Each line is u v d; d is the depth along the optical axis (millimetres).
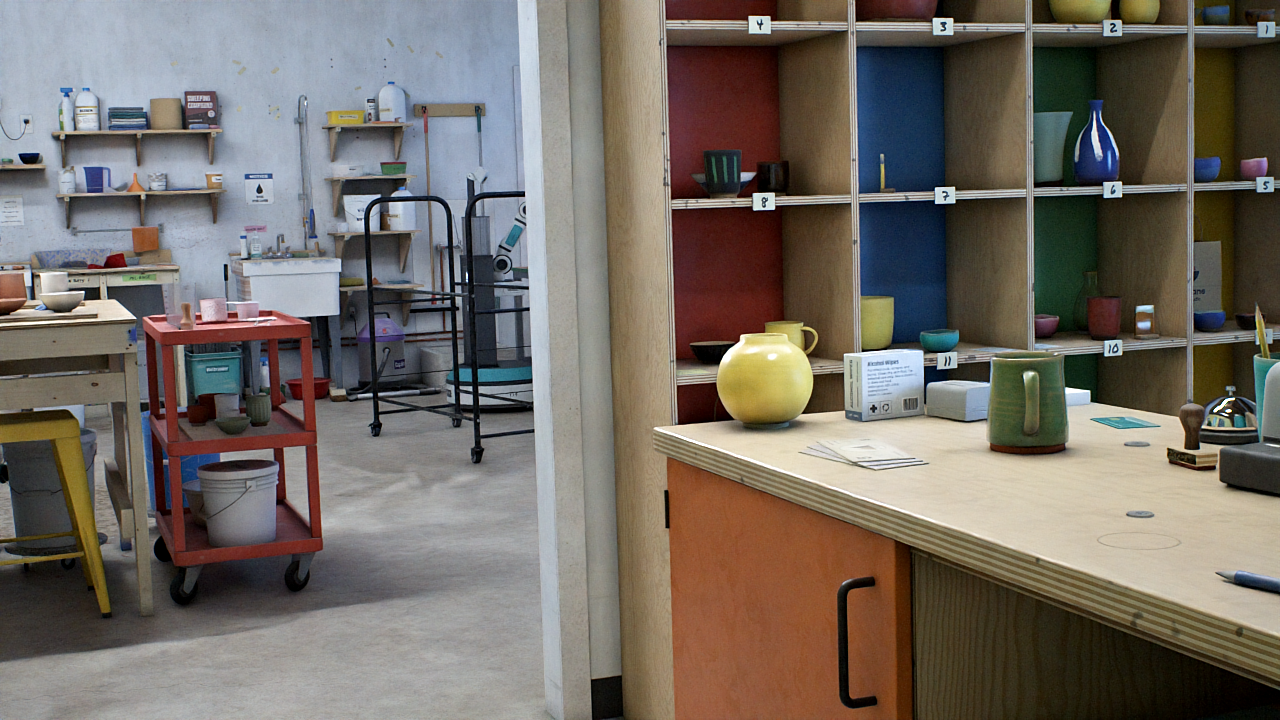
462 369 9387
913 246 3954
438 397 10213
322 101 10631
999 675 1577
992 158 3771
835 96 3529
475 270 9321
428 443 8249
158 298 10364
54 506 5496
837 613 1561
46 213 10078
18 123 9975
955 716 1562
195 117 10242
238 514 5096
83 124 9942
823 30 3446
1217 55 4234
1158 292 3933
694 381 3396
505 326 11214
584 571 3714
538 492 3795
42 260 9927
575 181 3639
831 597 1656
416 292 7952
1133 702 1638
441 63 10895
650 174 3392
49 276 5495
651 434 3490
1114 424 1960
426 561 5512
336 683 4129
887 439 1913
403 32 10784
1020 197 3675
